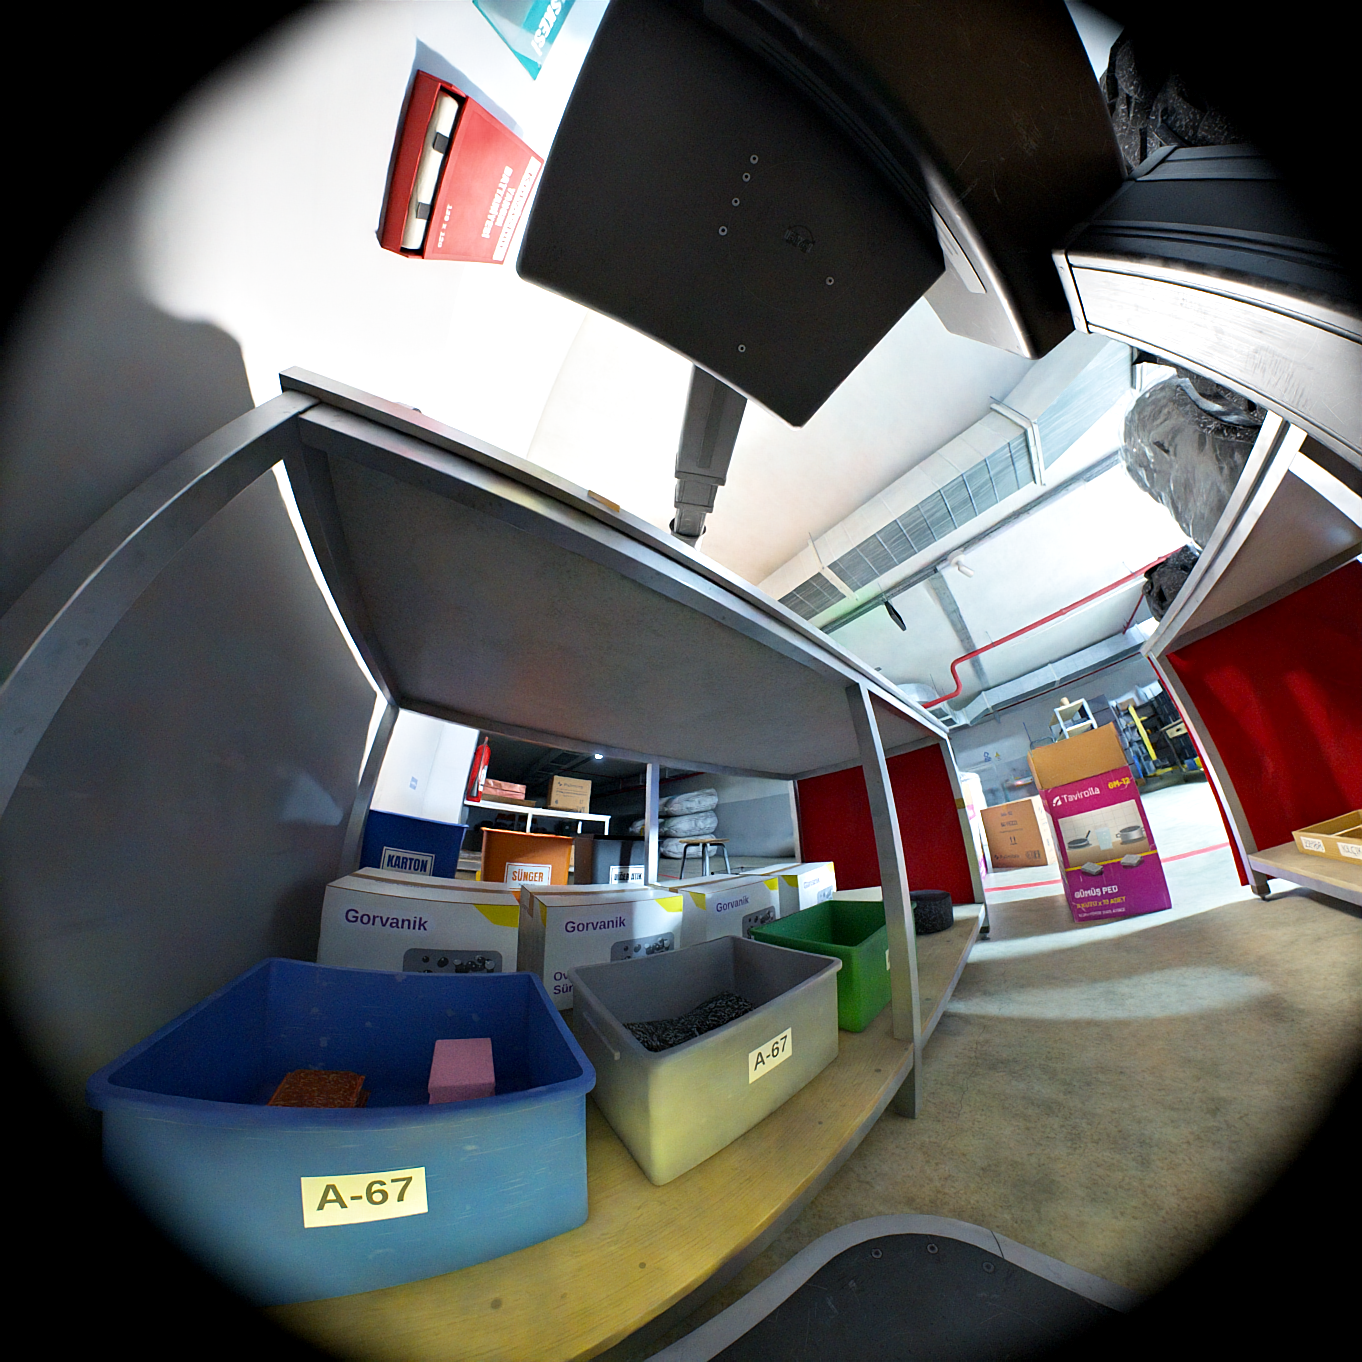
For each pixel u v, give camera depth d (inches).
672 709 34.64
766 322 8.11
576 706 33.75
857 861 56.25
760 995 18.94
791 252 5.91
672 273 6.68
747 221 5.17
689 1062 8.66
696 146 3.25
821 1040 12.49
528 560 15.71
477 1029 10.70
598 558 14.11
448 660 24.56
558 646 23.28
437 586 16.64
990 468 51.01
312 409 6.05
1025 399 39.79
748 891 36.34
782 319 7.97
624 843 48.03
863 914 29.08
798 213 4.80
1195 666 18.87
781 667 26.75
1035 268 3.38
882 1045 12.51
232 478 4.30
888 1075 9.81
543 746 301.56
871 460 67.56
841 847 60.89
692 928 31.08
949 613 119.19
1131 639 115.08
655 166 3.72
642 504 81.66
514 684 28.89
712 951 21.90
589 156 3.28
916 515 65.65
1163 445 11.06
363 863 25.06
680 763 55.09
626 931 25.67
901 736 48.97
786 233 5.39
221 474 3.86
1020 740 244.36
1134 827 22.30
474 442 9.97
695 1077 8.38
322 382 5.94
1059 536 76.87
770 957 19.91
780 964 19.02
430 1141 3.09
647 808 48.21
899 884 17.83
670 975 19.00
